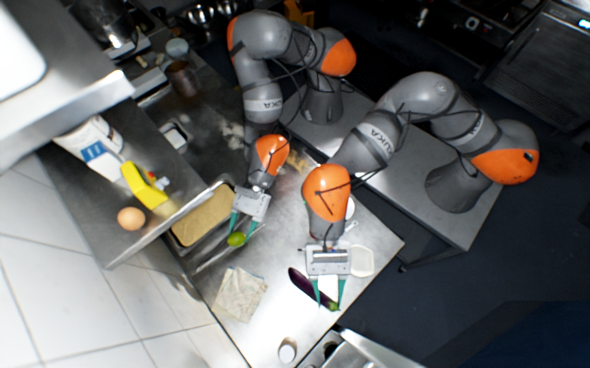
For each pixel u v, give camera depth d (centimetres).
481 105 247.2
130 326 46.9
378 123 71.8
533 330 126.1
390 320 171.1
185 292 85.3
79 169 61.6
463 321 170.6
